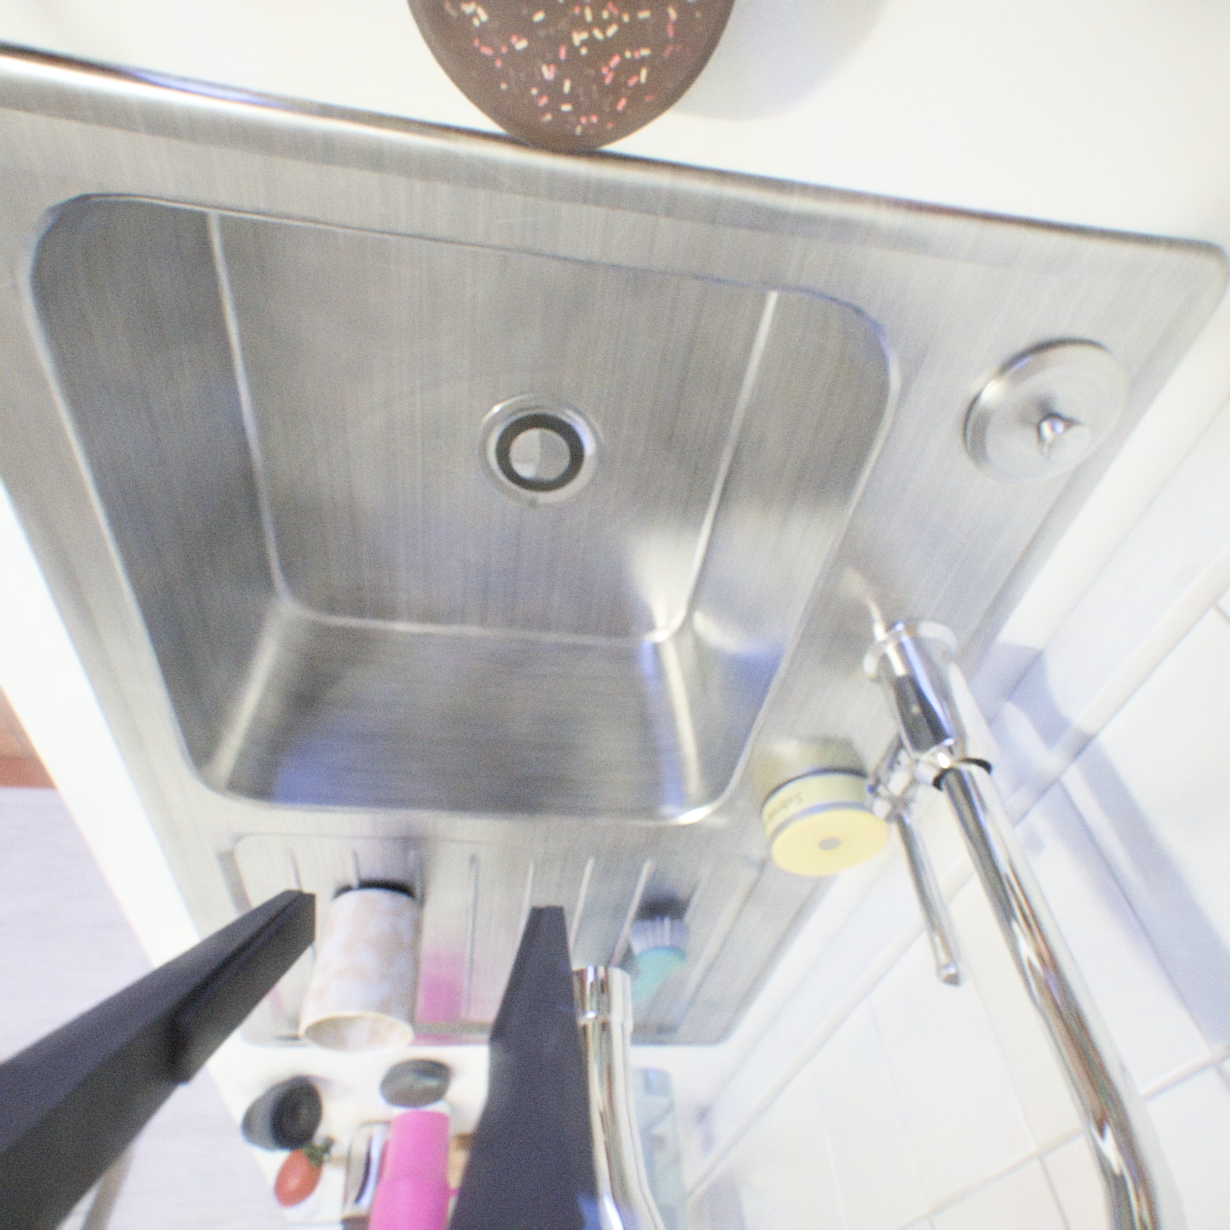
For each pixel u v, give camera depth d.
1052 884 0.475
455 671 0.638
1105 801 0.439
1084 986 0.320
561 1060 0.076
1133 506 0.404
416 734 0.594
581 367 0.512
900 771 0.436
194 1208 1.360
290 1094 0.863
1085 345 0.336
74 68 0.259
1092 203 0.304
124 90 0.262
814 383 0.435
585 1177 0.061
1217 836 0.372
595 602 0.651
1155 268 0.319
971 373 0.347
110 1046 0.075
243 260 0.458
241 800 0.534
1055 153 0.292
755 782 0.547
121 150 0.275
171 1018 0.082
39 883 1.700
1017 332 0.335
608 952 0.729
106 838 0.557
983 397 0.350
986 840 0.366
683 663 0.649
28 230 0.290
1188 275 0.321
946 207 0.301
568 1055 0.076
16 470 0.354
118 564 0.395
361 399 0.520
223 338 0.479
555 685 0.645
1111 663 0.420
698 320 0.495
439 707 0.613
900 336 0.334
